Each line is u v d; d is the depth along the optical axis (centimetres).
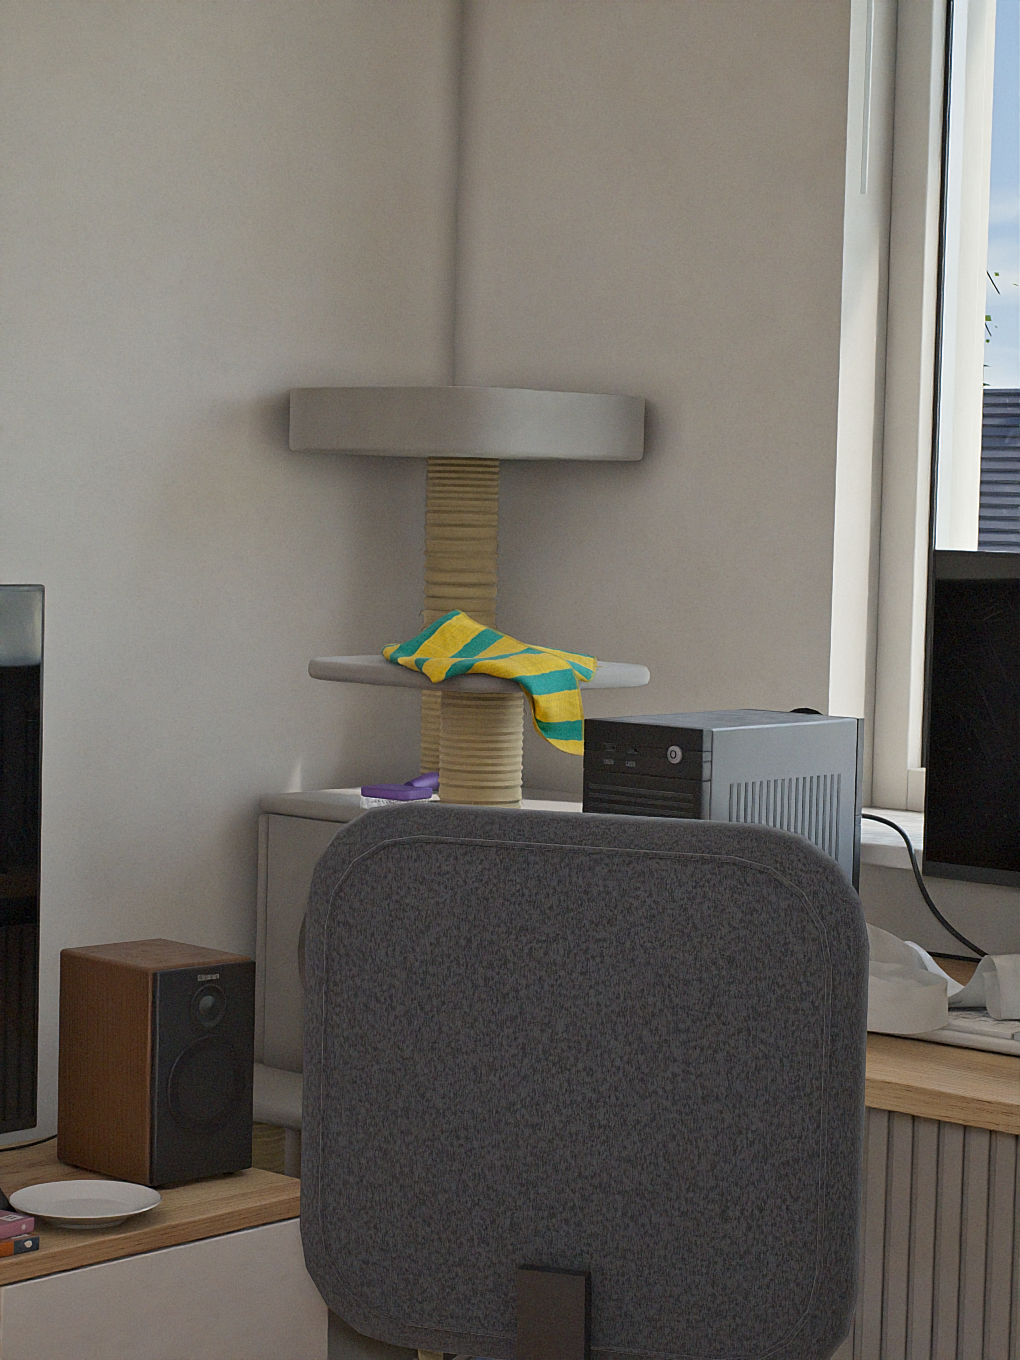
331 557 355.6
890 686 337.6
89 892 329.8
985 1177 308.5
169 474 335.1
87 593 327.0
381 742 364.1
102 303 326.2
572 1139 203.5
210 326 338.5
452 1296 208.0
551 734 303.1
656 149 346.9
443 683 300.4
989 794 278.1
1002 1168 307.1
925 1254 313.9
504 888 205.1
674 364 346.1
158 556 334.6
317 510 353.3
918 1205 314.3
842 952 197.6
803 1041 198.3
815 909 197.9
